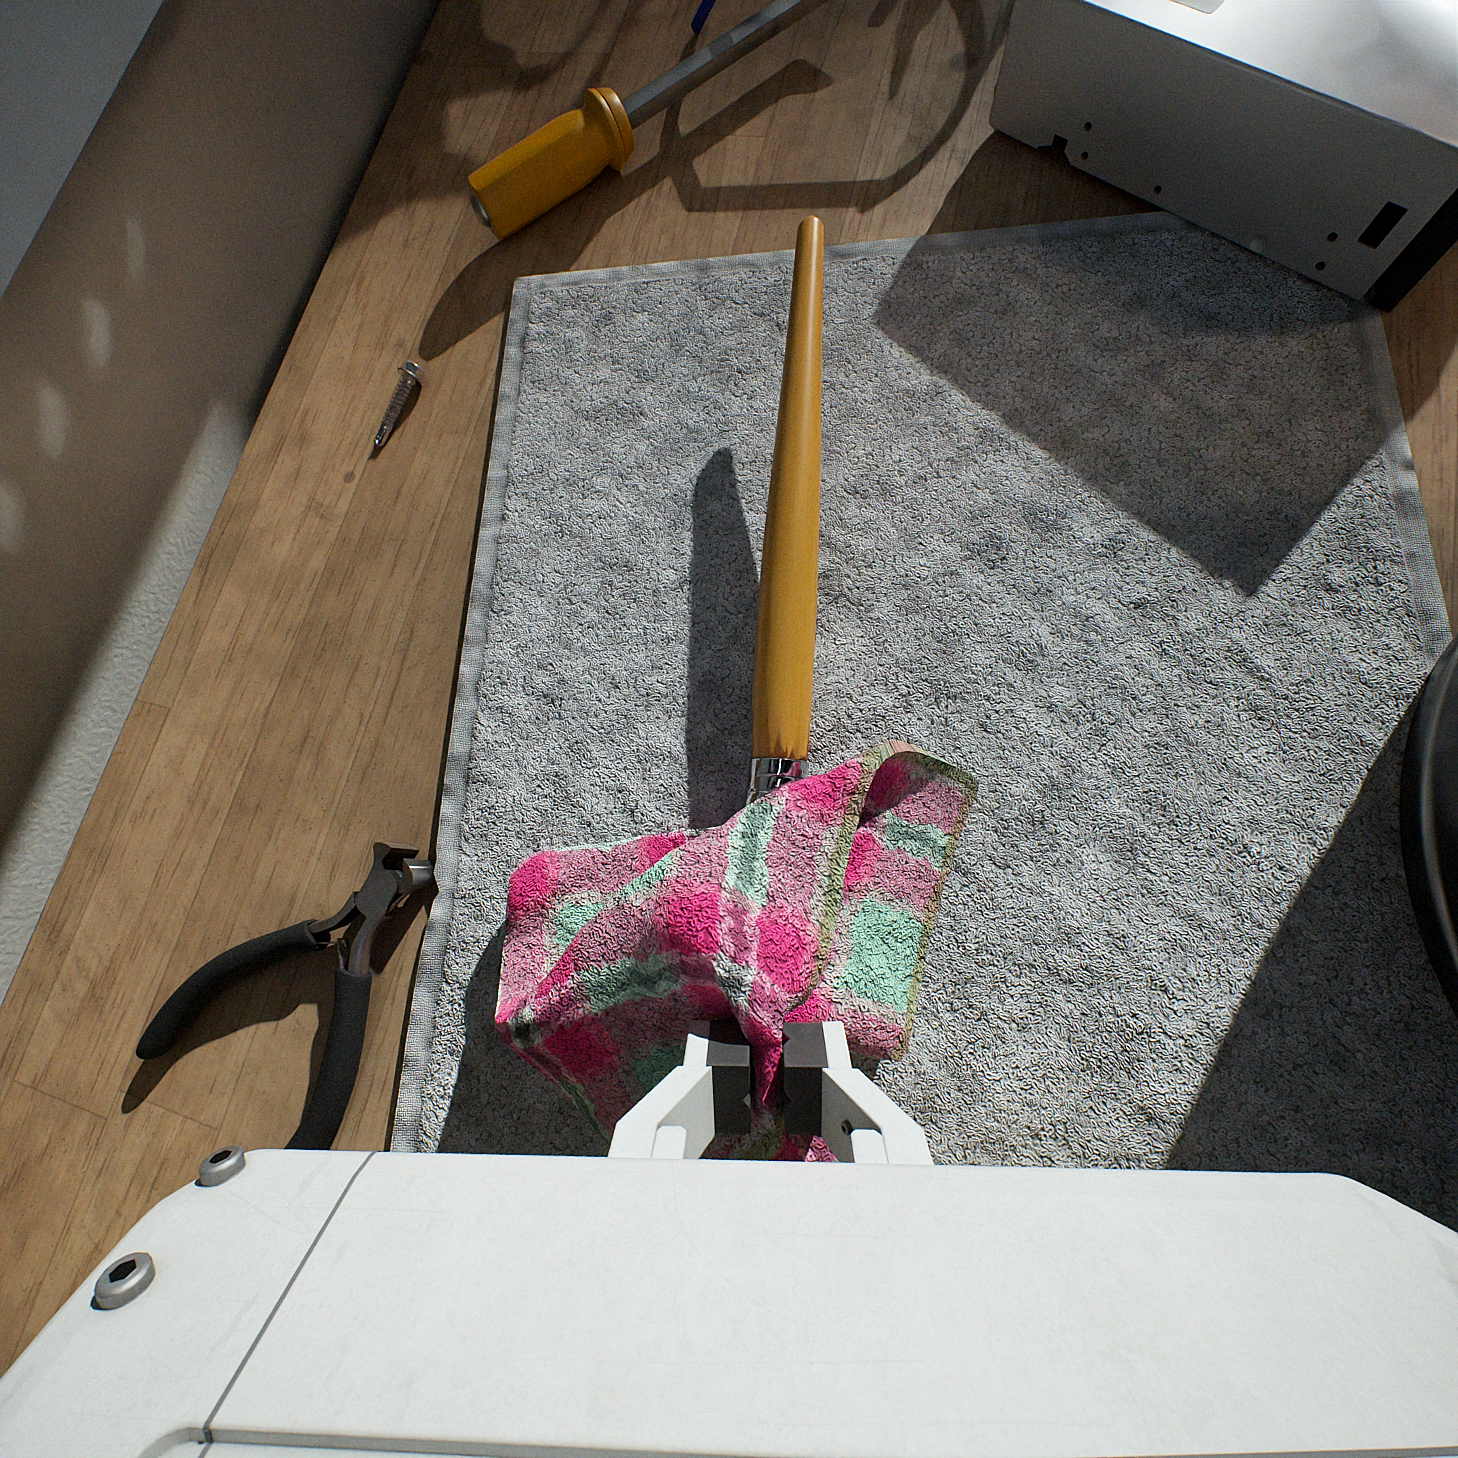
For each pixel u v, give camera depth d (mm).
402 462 259
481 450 255
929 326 234
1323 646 191
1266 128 197
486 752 221
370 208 294
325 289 286
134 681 279
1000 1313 83
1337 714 186
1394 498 197
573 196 278
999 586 209
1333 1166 163
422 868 211
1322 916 175
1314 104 186
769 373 239
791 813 164
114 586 264
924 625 209
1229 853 182
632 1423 74
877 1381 77
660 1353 80
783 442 200
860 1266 89
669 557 228
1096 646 200
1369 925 173
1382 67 183
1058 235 235
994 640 205
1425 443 204
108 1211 208
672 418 241
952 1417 73
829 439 229
